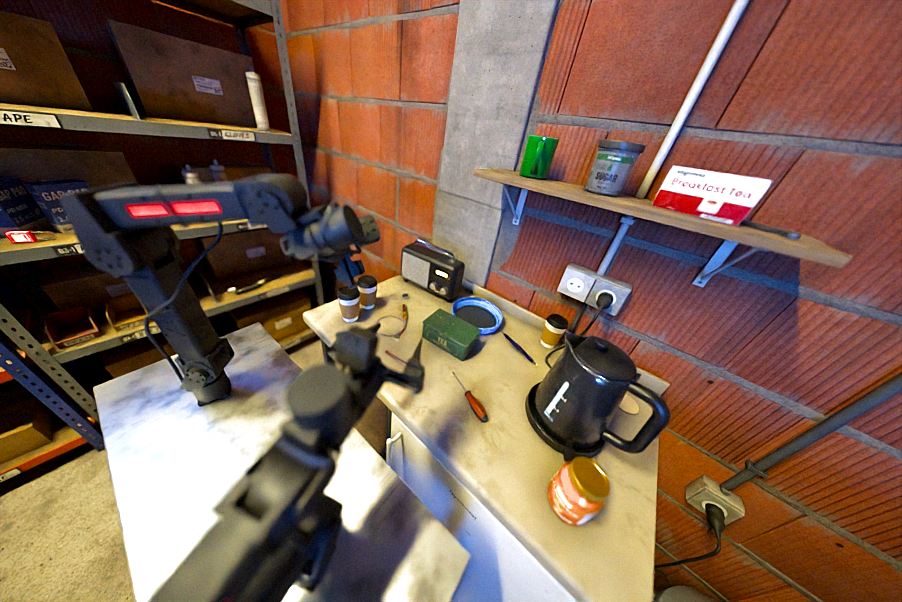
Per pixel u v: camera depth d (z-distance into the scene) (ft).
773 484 2.126
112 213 1.130
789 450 1.938
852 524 1.904
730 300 1.930
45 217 2.980
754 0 1.455
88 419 3.555
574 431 1.678
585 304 2.567
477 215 3.024
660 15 1.692
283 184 1.157
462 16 2.410
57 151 2.910
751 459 2.166
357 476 1.595
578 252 2.510
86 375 4.238
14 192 2.705
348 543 1.338
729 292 1.919
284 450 0.870
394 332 2.559
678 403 2.378
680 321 2.168
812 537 2.081
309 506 0.847
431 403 1.948
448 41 2.640
